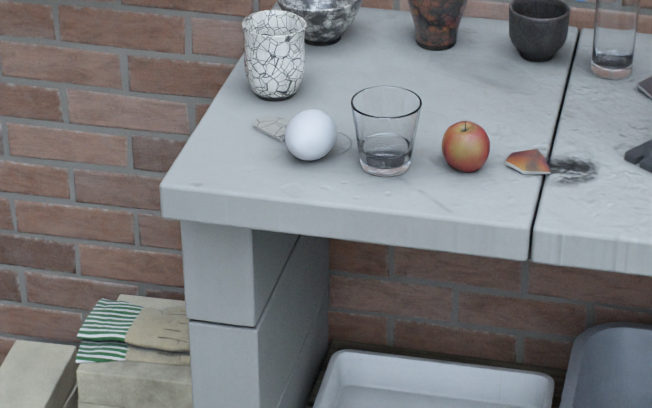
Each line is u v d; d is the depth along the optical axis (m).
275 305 2.373
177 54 2.699
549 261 2.027
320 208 2.063
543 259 2.027
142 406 2.703
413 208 2.047
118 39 2.707
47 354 2.951
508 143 2.190
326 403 2.616
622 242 1.991
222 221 2.105
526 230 2.013
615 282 2.723
